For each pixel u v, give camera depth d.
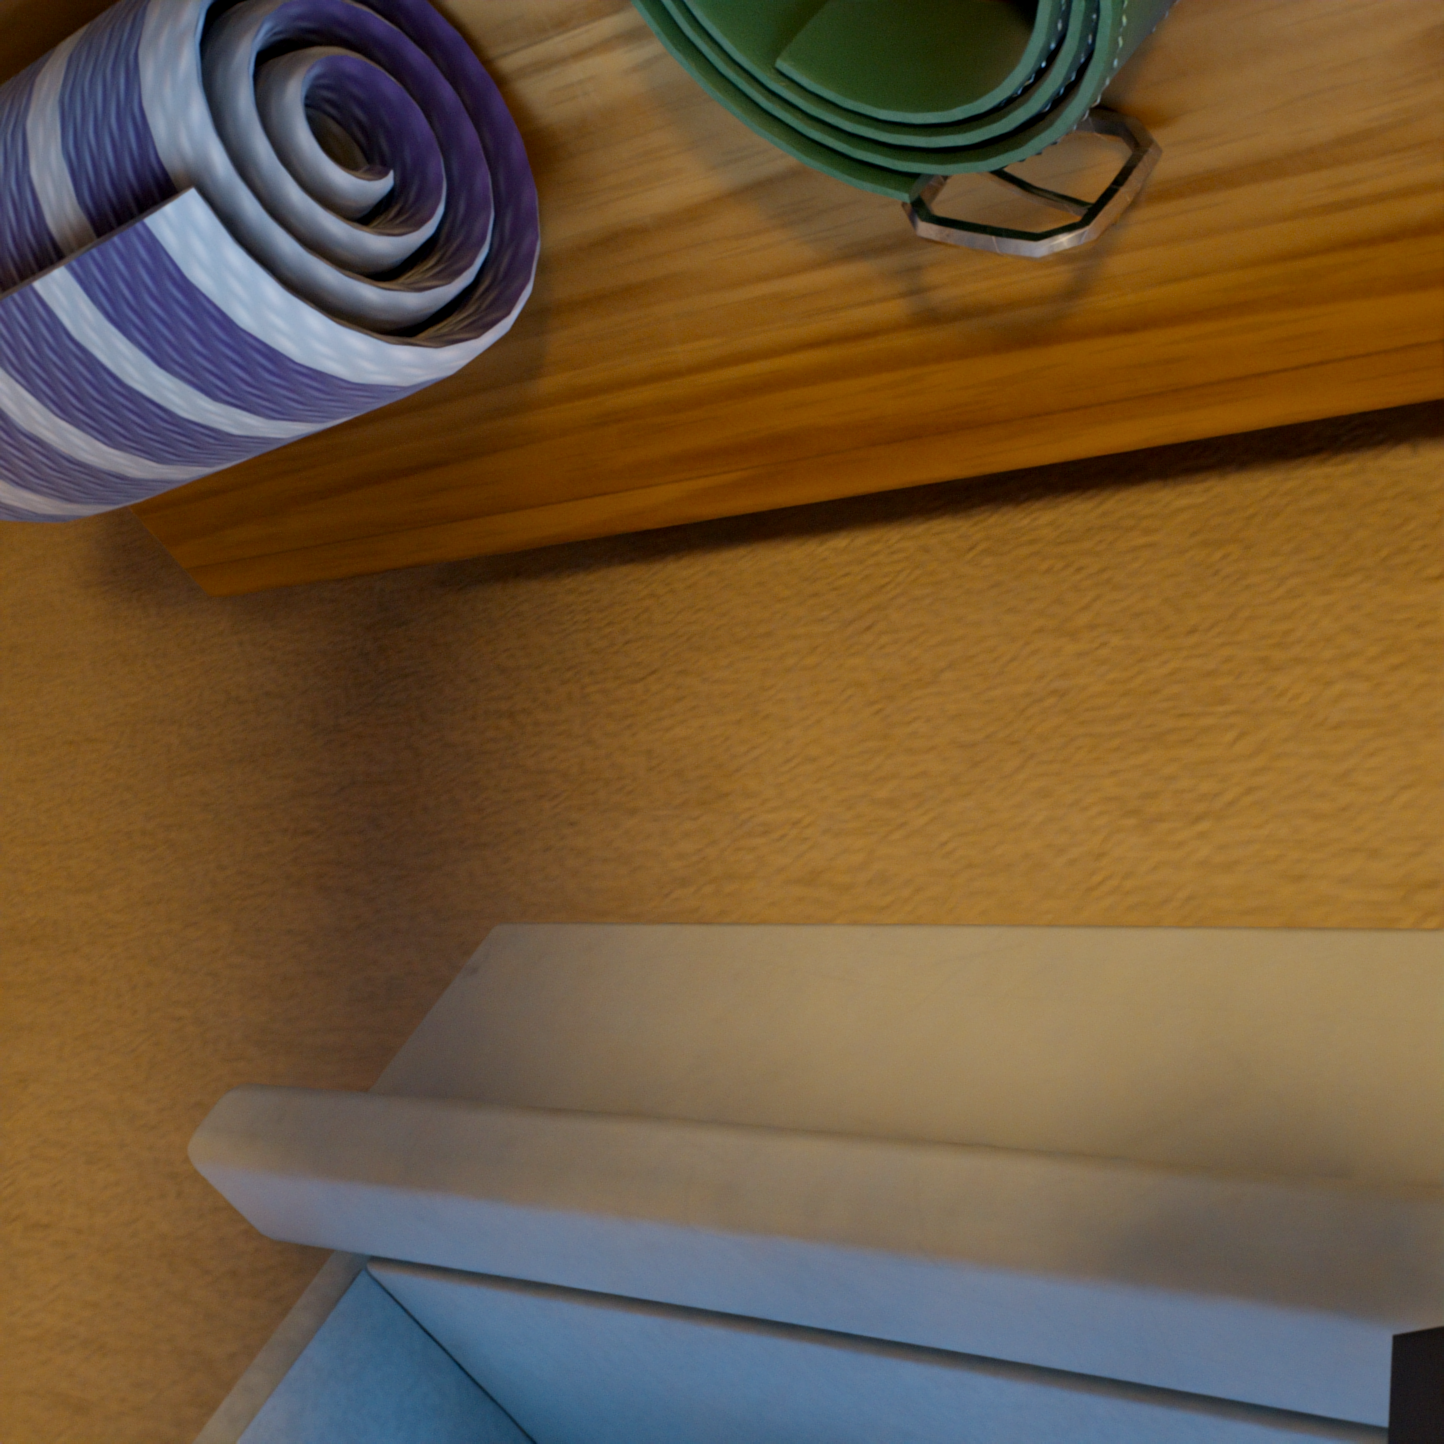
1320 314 0.516
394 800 0.744
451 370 0.587
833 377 0.604
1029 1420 0.453
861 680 0.640
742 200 0.578
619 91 0.575
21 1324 0.654
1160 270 0.529
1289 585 0.565
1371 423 0.591
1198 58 0.488
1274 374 0.533
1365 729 0.515
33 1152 0.717
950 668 0.620
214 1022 0.710
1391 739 0.508
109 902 0.808
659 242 0.603
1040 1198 0.419
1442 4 0.454
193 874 0.787
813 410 0.616
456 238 0.586
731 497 0.657
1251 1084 0.441
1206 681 0.557
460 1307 0.567
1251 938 0.467
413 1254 0.559
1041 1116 0.466
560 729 0.715
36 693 0.986
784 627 0.683
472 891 0.678
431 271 0.582
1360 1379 0.382
